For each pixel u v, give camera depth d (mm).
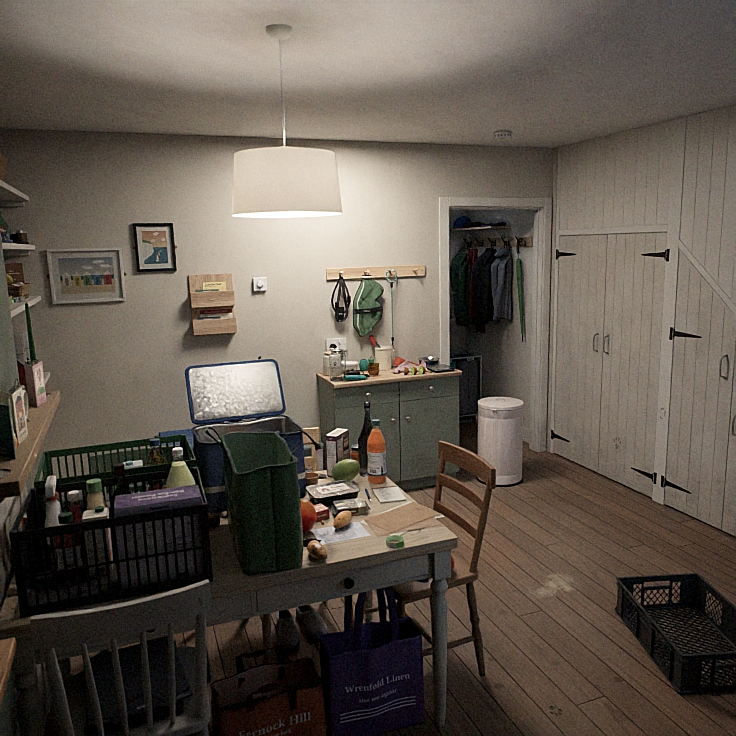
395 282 4758
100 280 4040
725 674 2625
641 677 2624
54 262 3932
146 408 4269
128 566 1874
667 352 4164
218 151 4172
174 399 4324
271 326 4480
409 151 4634
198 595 1693
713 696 2506
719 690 2519
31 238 3873
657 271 4188
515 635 2925
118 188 3998
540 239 5168
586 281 4840
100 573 2006
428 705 2495
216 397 2722
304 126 3904
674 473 4204
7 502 2091
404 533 2266
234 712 2127
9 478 1589
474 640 2628
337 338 4638
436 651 2313
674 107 3608
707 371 3893
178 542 1932
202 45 2309
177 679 1916
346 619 2366
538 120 3895
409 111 3540
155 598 1634
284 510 1984
